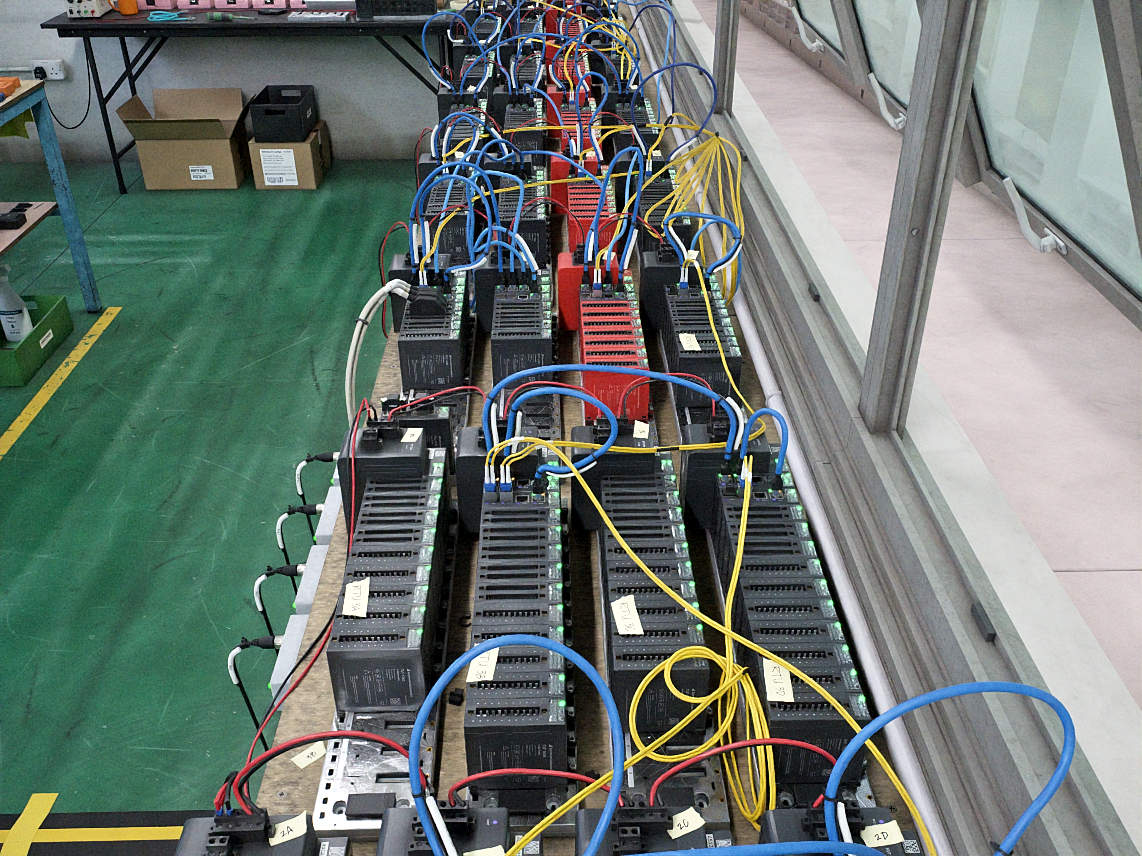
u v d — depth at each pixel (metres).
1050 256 3.517
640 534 1.164
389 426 1.274
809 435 1.431
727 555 1.178
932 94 1.097
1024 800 0.857
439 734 1.055
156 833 1.870
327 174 4.989
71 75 4.938
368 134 5.119
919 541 1.126
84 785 1.972
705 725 1.040
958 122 1.118
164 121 4.554
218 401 3.181
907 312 1.236
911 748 1.008
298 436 3.012
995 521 1.288
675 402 1.573
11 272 4.009
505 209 2.033
